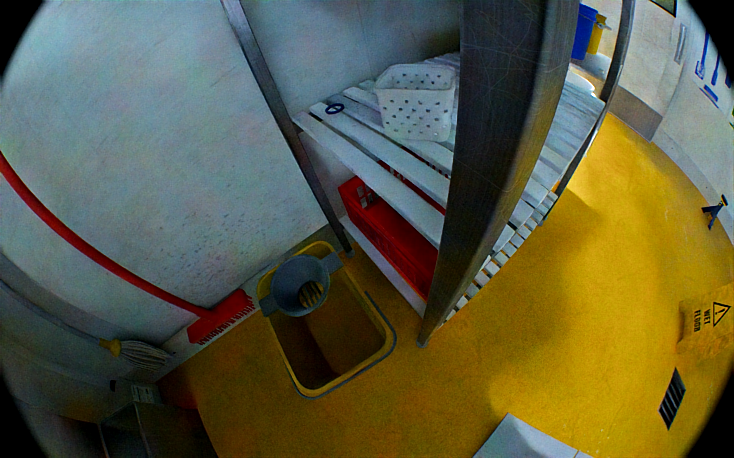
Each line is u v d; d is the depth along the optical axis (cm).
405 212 26.0
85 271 32.2
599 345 51.5
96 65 15.0
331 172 70.4
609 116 119.4
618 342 48.3
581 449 31.6
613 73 27.2
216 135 42.4
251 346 79.8
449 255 14.3
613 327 52.4
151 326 58.6
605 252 69.2
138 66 22.1
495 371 60.2
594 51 47.9
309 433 58.7
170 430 42.9
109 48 15.1
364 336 75.6
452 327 71.9
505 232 22.1
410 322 76.0
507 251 60.6
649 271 55.3
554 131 29.6
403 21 47.0
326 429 59.1
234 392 69.2
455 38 59.0
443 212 70.8
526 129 5.2
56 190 19.0
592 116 31.0
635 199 76.2
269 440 57.6
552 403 47.4
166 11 18.6
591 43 45.5
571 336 57.8
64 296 27.3
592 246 72.7
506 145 6.1
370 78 55.5
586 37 34.4
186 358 78.4
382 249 65.9
